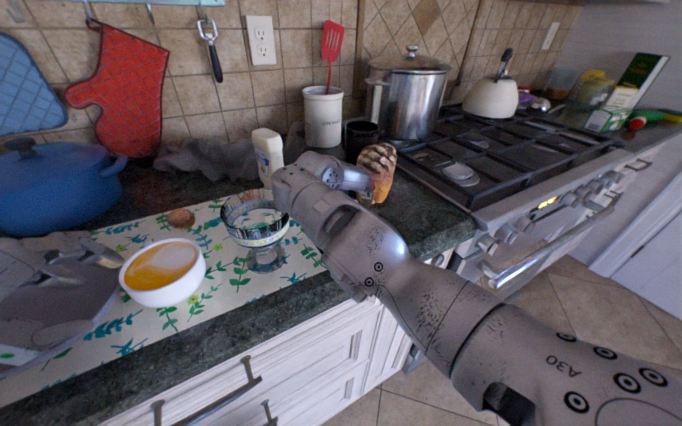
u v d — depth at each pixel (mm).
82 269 384
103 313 317
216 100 742
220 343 339
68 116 585
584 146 902
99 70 565
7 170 437
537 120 1008
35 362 270
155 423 354
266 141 505
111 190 540
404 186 648
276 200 321
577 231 764
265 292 393
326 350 595
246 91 768
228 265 433
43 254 241
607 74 1331
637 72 1180
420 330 173
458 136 843
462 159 797
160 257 368
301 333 494
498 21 1104
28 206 436
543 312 1372
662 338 1275
